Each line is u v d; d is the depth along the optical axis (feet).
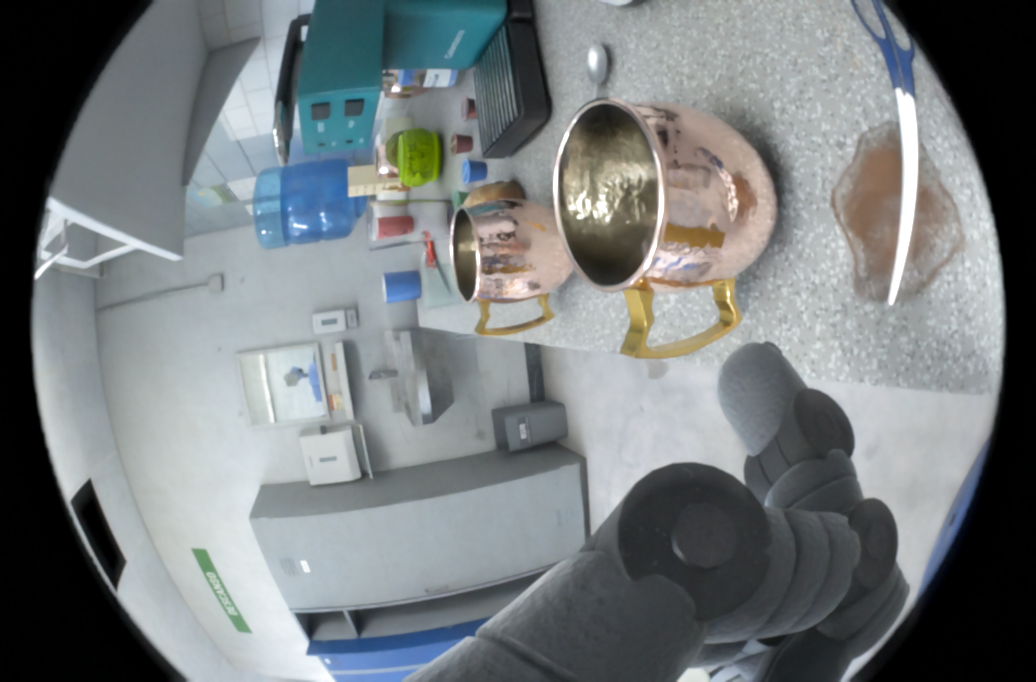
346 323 7.396
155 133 1.238
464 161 1.975
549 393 8.897
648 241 0.815
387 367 7.961
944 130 0.240
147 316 6.048
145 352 6.028
